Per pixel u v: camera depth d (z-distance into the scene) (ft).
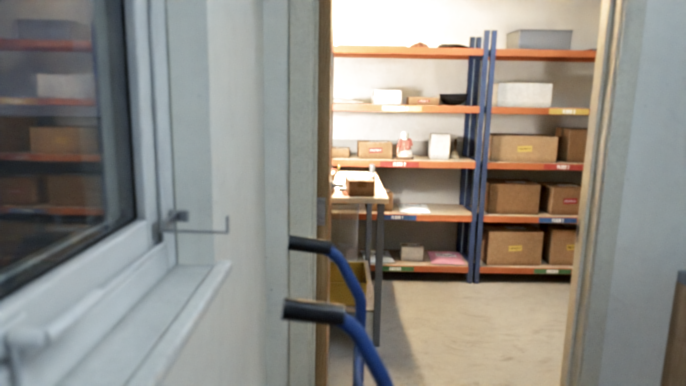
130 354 2.113
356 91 14.223
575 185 13.914
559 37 12.762
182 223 3.213
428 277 14.147
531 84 12.984
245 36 4.200
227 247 3.647
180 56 3.017
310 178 5.482
